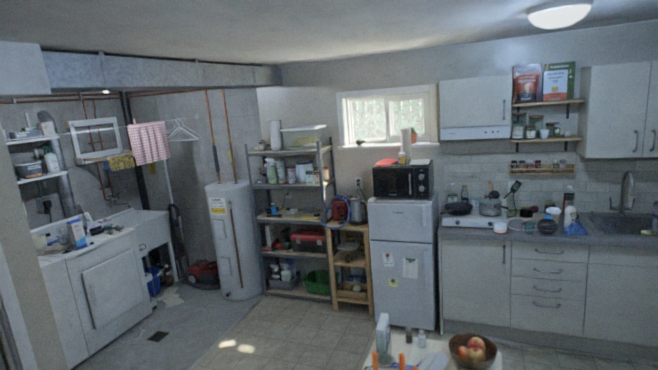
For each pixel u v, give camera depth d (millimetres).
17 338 1888
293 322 3519
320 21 1639
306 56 2991
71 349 3093
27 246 1938
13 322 1872
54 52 1705
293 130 3486
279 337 3316
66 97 3860
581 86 2839
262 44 2156
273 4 1278
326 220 3560
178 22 1424
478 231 2858
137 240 3678
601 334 2711
